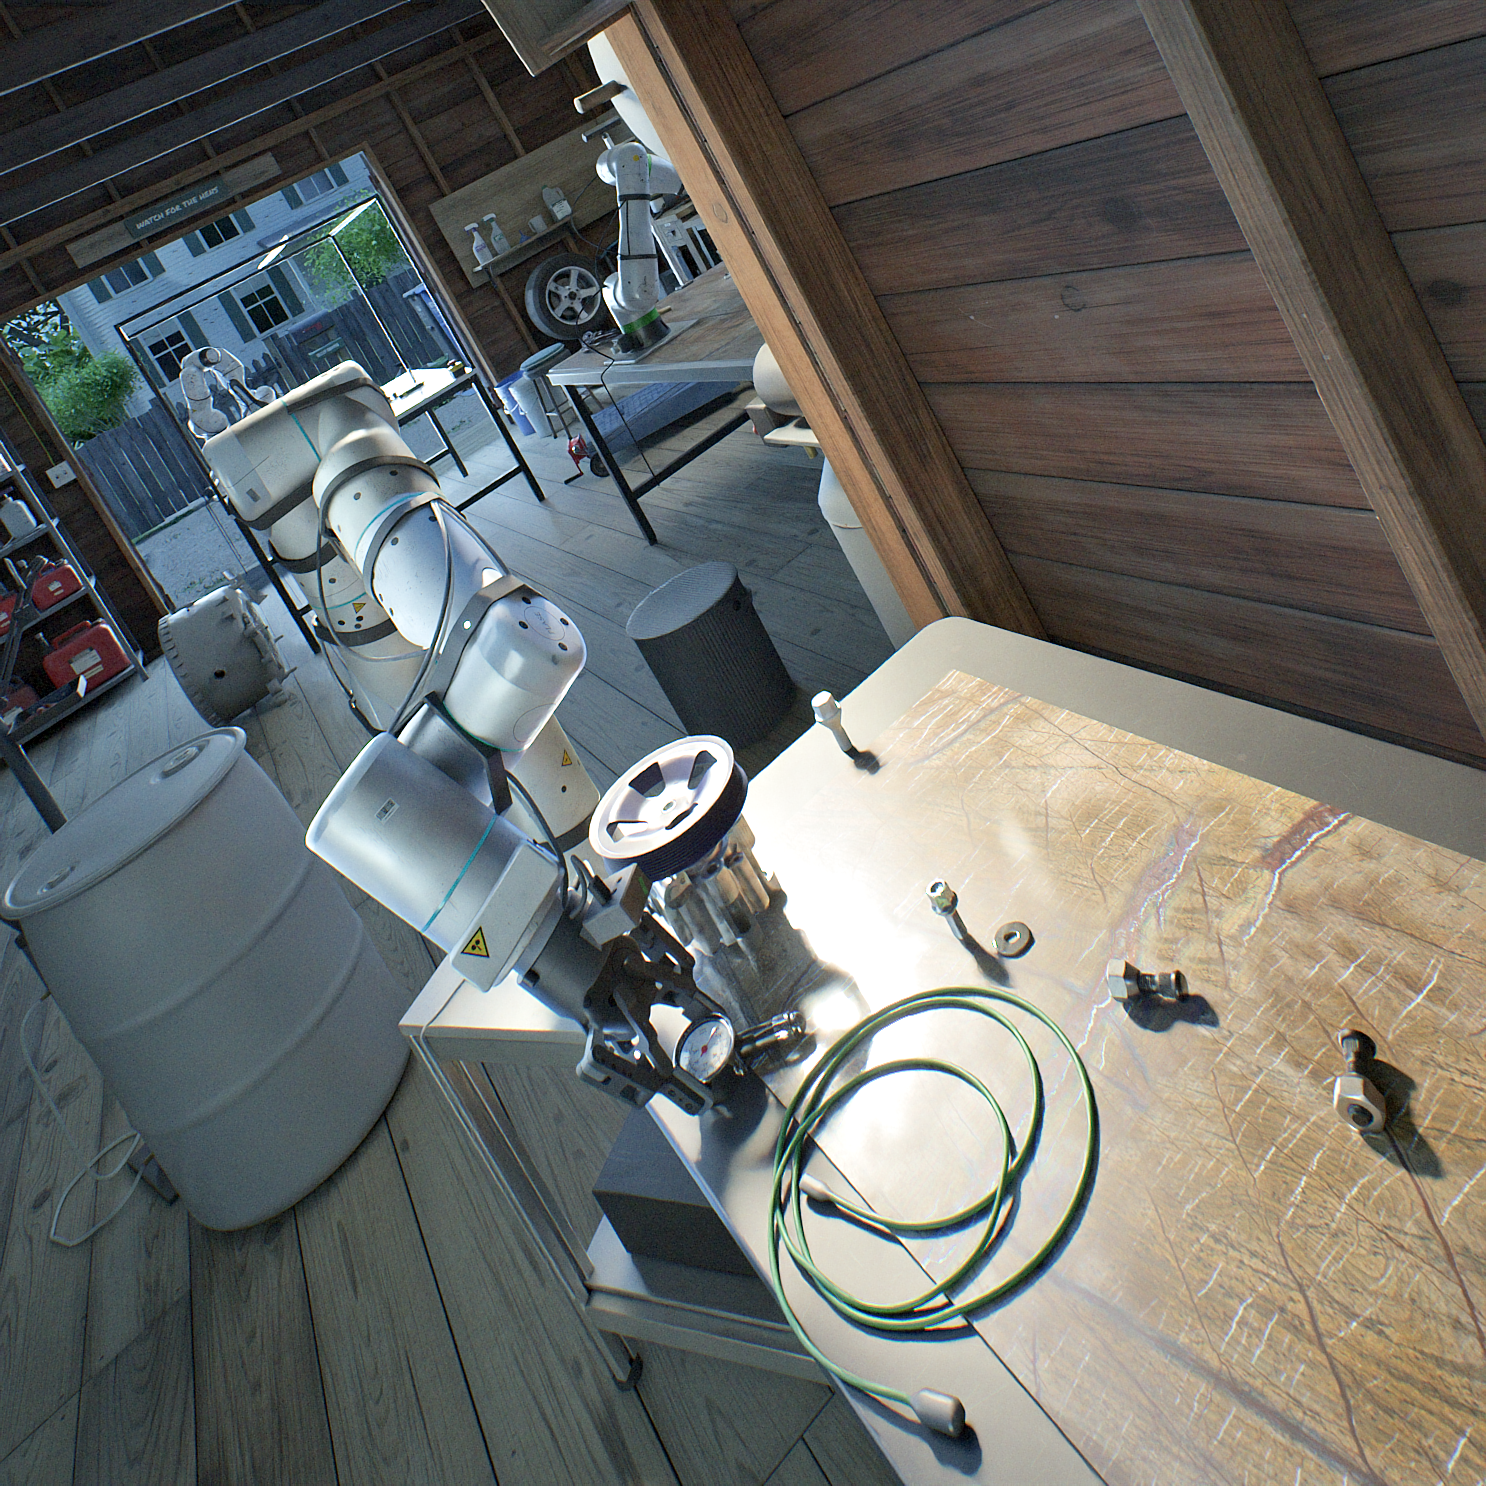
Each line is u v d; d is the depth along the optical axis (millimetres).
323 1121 2130
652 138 1807
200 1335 1973
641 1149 1530
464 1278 1806
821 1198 779
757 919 1057
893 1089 829
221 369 5872
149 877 2058
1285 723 967
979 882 966
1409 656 1006
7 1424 2018
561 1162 1913
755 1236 785
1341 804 869
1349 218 809
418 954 2660
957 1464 618
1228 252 954
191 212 7134
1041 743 1086
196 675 4710
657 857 982
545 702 973
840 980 944
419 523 1070
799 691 2879
